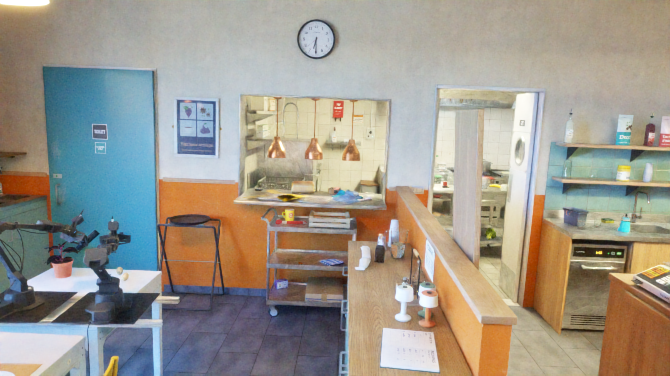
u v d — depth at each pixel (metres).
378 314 2.168
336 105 8.256
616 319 2.747
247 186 5.370
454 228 2.565
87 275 2.932
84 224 4.514
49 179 4.450
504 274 4.999
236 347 3.627
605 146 4.154
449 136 8.355
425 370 1.698
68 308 2.366
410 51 4.272
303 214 4.523
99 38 4.293
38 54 4.323
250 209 4.523
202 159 4.454
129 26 4.273
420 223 2.932
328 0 4.214
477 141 2.098
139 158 4.407
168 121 4.402
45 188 4.519
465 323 1.829
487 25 4.228
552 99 4.321
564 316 4.101
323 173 8.490
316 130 8.371
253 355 3.519
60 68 4.287
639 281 2.595
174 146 4.417
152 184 4.443
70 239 2.599
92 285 2.774
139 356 3.442
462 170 2.370
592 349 3.820
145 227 4.510
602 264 3.992
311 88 4.337
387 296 2.387
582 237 3.886
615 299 2.765
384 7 4.216
